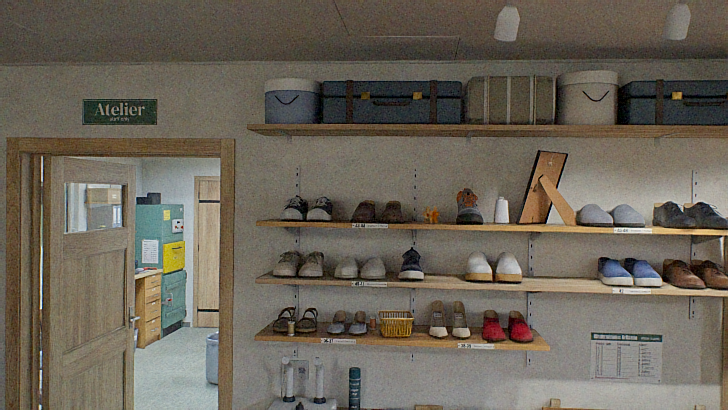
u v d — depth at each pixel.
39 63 2.919
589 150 2.706
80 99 2.913
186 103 2.867
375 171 2.792
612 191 2.700
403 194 2.782
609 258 2.656
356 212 2.525
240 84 2.843
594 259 2.710
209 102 2.857
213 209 8.617
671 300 2.683
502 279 2.445
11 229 2.940
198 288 8.650
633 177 2.691
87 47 2.604
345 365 2.816
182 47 2.581
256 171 2.841
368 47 2.530
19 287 2.952
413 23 2.176
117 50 2.650
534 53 2.599
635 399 2.702
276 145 2.832
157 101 2.880
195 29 2.293
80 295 3.412
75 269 3.357
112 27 2.284
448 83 2.504
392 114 2.519
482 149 2.748
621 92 2.549
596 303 2.712
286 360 2.589
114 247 3.770
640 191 2.689
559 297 2.726
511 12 1.735
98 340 3.593
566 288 2.394
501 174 2.742
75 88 2.915
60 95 2.922
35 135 2.936
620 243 2.700
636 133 2.520
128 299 3.967
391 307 2.793
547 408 2.678
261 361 2.851
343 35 2.344
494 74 2.739
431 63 2.758
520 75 2.729
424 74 2.767
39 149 2.922
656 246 2.686
